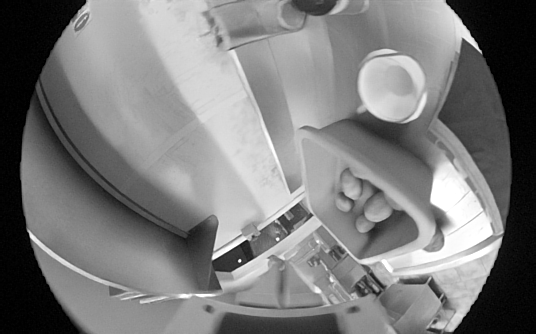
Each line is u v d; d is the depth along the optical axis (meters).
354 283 2.425
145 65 0.186
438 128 0.085
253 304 0.070
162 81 0.235
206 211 0.548
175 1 0.112
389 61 0.099
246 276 1.502
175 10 0.132
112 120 0.199
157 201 0.398
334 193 0.496
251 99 0.374
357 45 0.130
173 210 0.456
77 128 0.122
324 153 0.329
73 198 0.110
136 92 0.209
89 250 0.103
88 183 0.181
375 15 0.066
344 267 2.831
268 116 0.428
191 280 0.387
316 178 0.385
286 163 0.601
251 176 0.569
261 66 0.321
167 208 0.436
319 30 0.158
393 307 0.802
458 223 0.069
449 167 0.086
